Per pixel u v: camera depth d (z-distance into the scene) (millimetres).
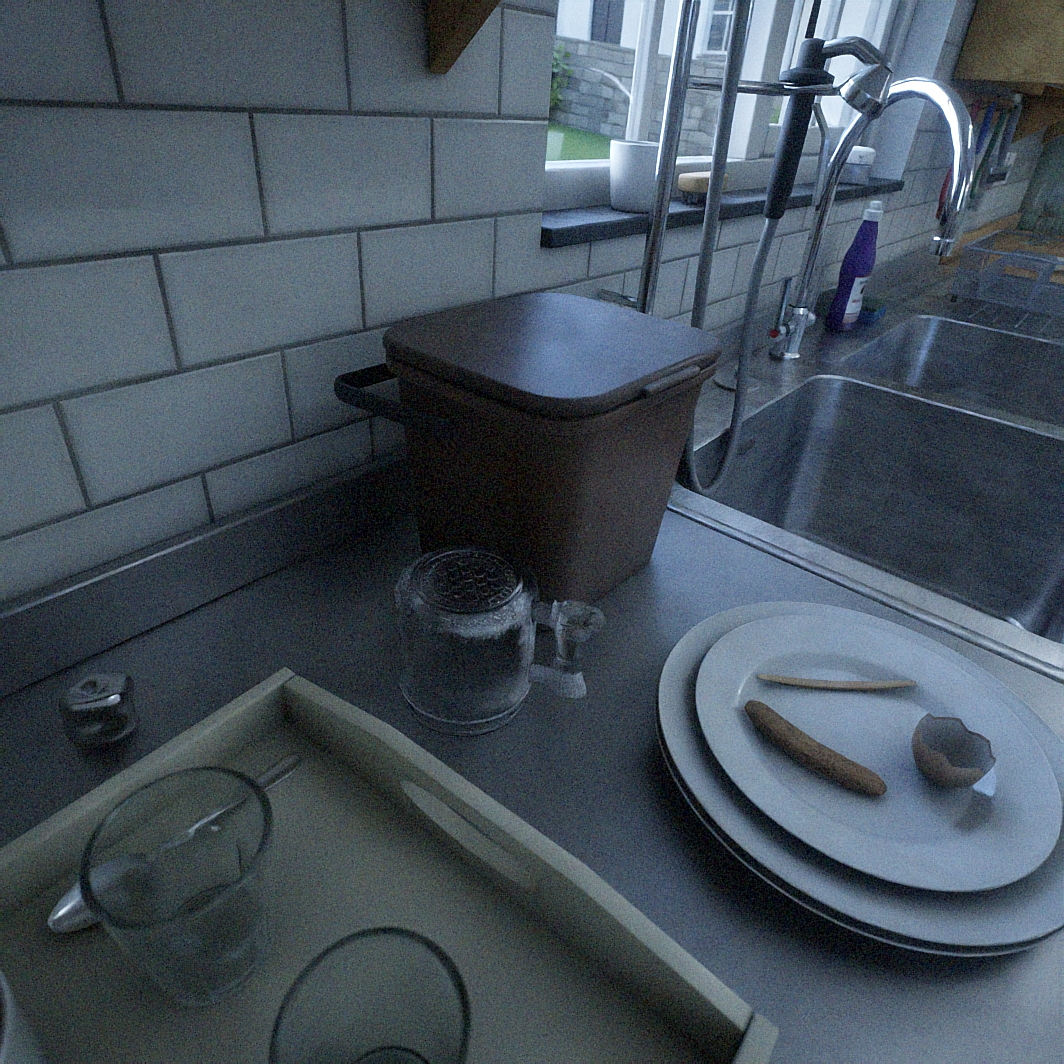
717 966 336
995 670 530
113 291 416
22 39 342
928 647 502
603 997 314
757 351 1180
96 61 367
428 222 574
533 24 576
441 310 623
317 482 587
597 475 465
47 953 315
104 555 475
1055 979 341
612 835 391
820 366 1133
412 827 380
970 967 343
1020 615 1039
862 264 1252
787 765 416
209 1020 297
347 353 563
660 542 652
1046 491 972
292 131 460
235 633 510
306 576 573
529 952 329
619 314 571
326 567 585
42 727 428
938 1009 326
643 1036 302
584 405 409
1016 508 1003
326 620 529
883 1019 321
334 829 376
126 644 493
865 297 1438
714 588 596
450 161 567
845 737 438
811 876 348
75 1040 288
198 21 395
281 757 413
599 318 557
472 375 434
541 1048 296
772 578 614
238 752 411
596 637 532
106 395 436
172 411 472
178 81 399
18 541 430
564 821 397
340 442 594
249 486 542
